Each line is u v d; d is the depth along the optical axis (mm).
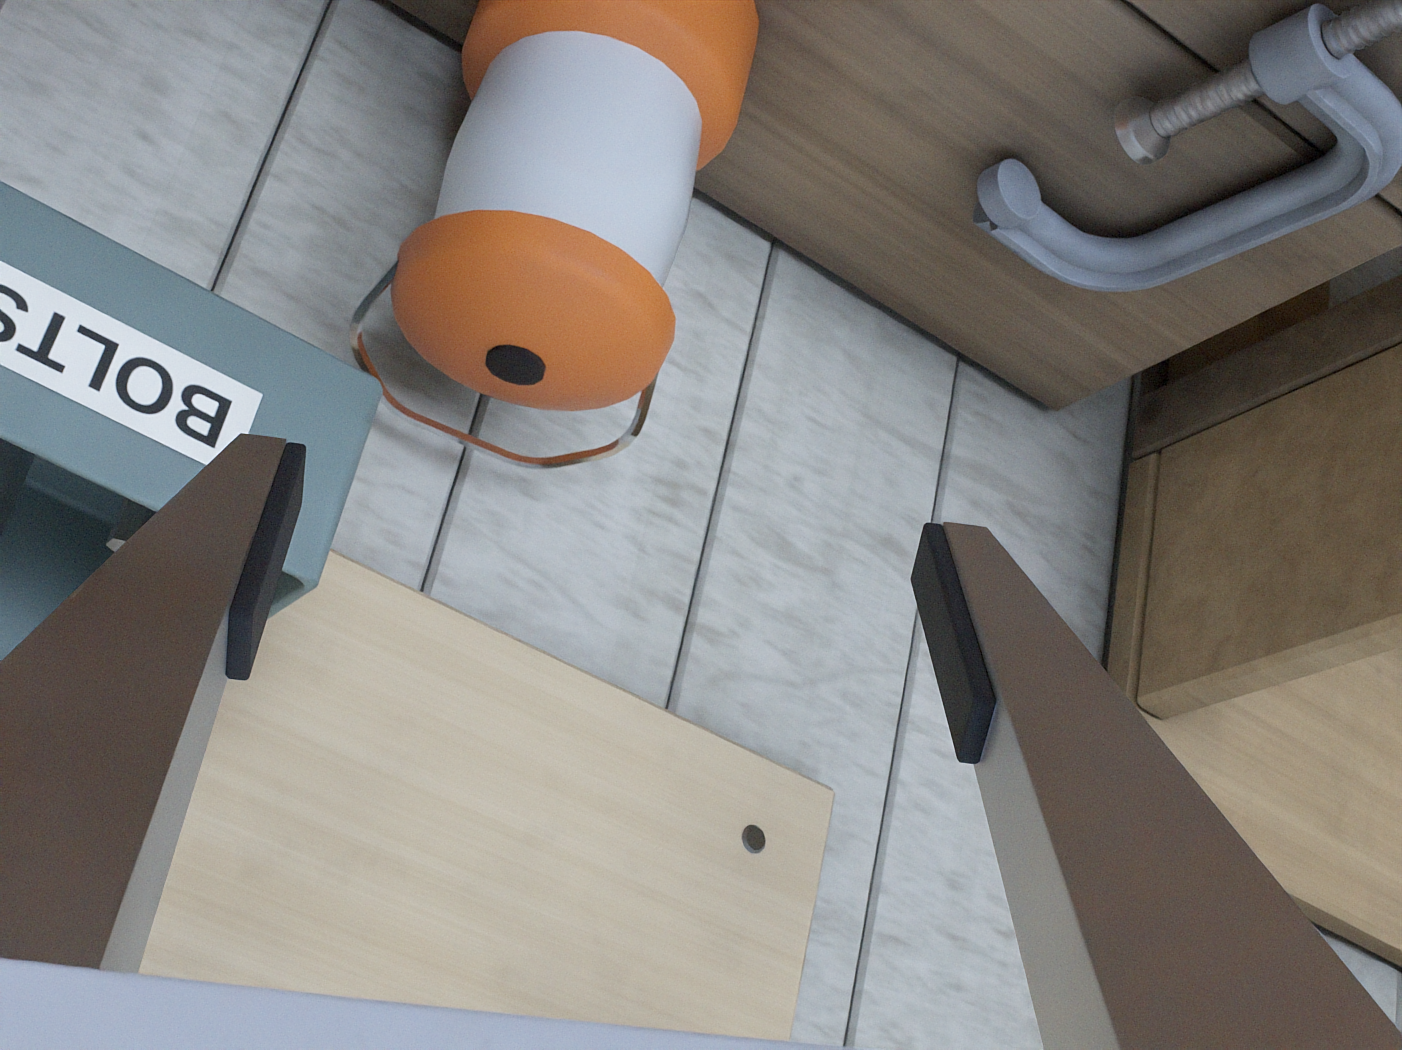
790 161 697
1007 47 626
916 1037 665
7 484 489
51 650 149
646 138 574
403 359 632
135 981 84
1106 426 824
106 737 140
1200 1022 129
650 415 684
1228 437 768
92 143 591
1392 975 821
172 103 612
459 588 617
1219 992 133
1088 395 783
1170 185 667
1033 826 151
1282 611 700
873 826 683
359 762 565
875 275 744
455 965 563
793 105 671
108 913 122
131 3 615
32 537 527
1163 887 143
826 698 689
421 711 582
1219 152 648
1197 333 734
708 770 635
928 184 693
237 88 628
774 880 637
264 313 608
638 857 610
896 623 720
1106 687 169
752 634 679
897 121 668
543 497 647
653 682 649
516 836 587
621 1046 86
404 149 659
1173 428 800
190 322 430
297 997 85
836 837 672
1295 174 635
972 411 779
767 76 661
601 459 665
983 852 709
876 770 692
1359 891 791
